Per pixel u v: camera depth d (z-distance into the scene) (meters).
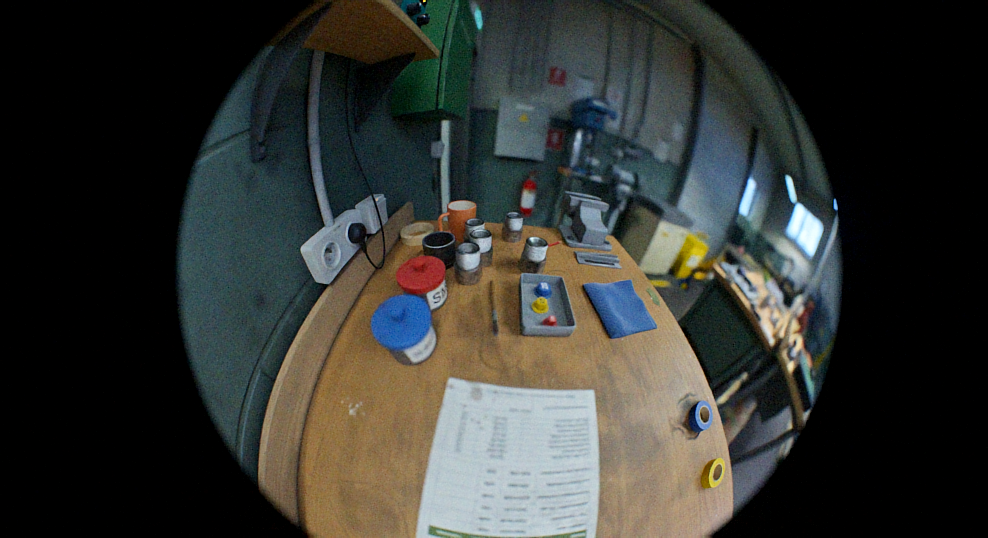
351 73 0.135
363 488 0.074
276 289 0.127
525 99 1.326
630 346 0.295
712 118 1.044
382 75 0.175
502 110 1.397
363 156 0.290
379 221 0.339
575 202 0.557
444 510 0.085
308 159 0.148
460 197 1.849
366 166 0.312
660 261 1.934
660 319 0.350
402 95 0.302
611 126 1.550
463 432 0.176
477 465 0.143
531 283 0.400
